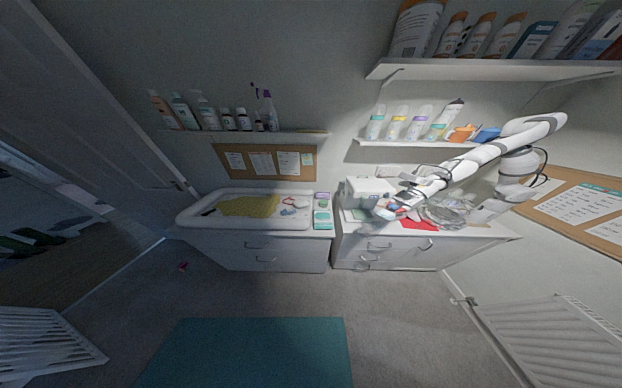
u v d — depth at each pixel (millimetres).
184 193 946
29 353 686
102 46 536
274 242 755
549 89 597
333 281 1156
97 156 760
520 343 682
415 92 616
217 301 1016
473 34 404
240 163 895
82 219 1608
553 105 638
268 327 887
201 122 730
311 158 855
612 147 519
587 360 514
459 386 704
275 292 1075
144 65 573
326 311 973
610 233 510
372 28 488
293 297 1047
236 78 596
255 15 473
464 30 454
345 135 761
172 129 616
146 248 1417
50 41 440
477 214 758
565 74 488
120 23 493
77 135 682
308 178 973
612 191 510
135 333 858
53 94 550
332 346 817
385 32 493
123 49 540
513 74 497
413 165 889
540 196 675
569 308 554
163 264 1265
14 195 1338
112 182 910
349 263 1099
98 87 532
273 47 527
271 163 889
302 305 1002
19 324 723
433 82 589
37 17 414
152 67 577
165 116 578
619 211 497
